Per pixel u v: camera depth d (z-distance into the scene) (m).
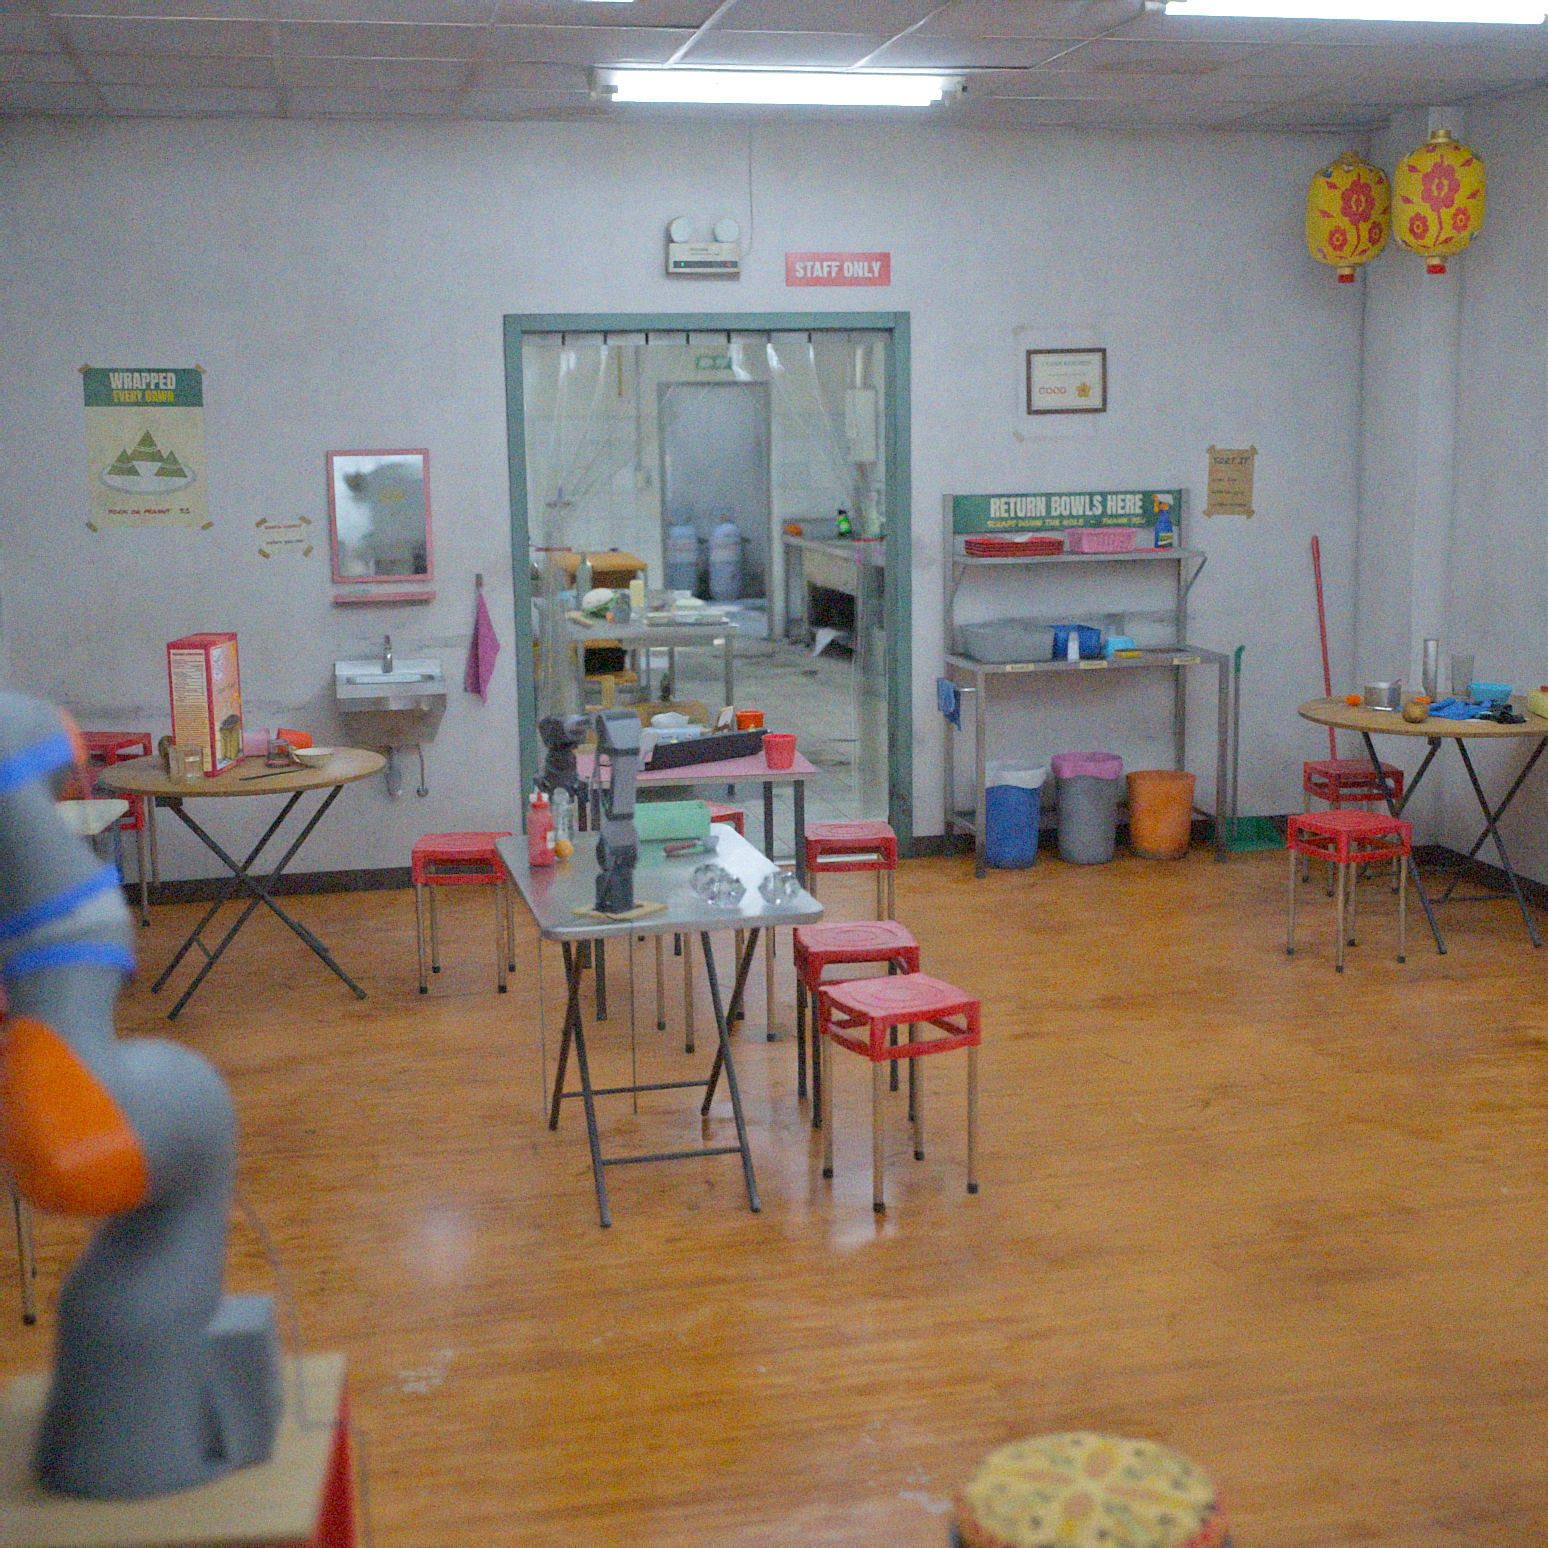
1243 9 5.549
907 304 8.340
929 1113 5.538
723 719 6.811
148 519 7.859
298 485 7.956
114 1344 2.161
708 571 20.811
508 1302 4.399
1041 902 7.876
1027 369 8.473
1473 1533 3.443
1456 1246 4.612
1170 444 8.668
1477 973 6.806
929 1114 5.530
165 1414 2.173
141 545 7.870
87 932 2.185
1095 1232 4.723
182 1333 2.187
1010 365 8.470
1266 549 8.833
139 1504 2.149
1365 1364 4.054
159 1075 2.167
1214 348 8.642
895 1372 4.052
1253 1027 6.255
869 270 8.284
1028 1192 4.969
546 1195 4.999
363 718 7.827
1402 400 8.189
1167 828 8.536
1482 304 7.872
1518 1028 6.204
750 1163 4.923
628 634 9.932
